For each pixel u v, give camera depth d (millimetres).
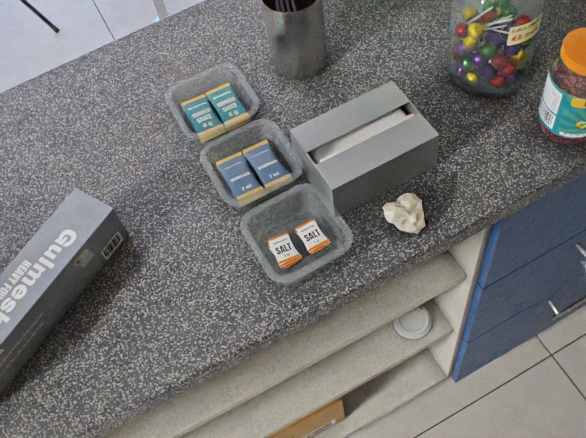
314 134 999
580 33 925
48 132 1163
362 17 1223
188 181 1073
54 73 1238
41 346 951
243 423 1413
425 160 1009
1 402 912
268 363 1205
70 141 1145
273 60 1159
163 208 1051
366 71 1153
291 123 1111
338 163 967
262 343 931
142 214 1050
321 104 1126
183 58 1218
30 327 915
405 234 980
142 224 1040
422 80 1129
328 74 1159
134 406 892
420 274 1262
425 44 1171
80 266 958
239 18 1258
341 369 1451
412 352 1453
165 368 913
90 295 985
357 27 1211
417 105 1102
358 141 980
